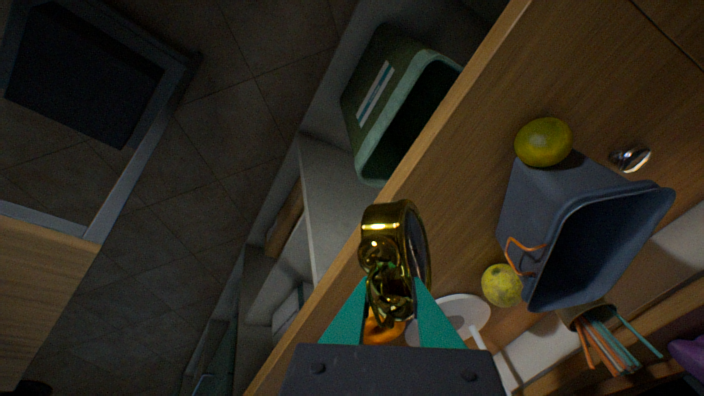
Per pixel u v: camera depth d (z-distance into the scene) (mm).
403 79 779
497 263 641
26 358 542
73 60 869
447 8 1084
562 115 457
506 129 455
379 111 851
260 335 1237
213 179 1433
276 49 1166
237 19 1090
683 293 567
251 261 1481
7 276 439
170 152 1325
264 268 1488
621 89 449
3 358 532
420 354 154
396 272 253
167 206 1474
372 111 892
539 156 419
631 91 454
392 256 234
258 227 1501
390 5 1049
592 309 623
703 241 617
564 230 533
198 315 1965
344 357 154
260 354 1182
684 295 565
